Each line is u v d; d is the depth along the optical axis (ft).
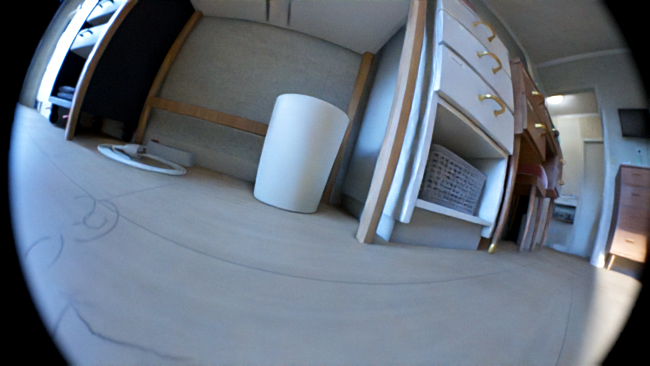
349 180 2.108
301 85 2.074
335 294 0.447
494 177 1.476
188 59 1.625
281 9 1.495
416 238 1.221
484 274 0.788
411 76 0.981
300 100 1.164
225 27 1.698
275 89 2.000
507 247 2.138
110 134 1.308
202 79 1.733
